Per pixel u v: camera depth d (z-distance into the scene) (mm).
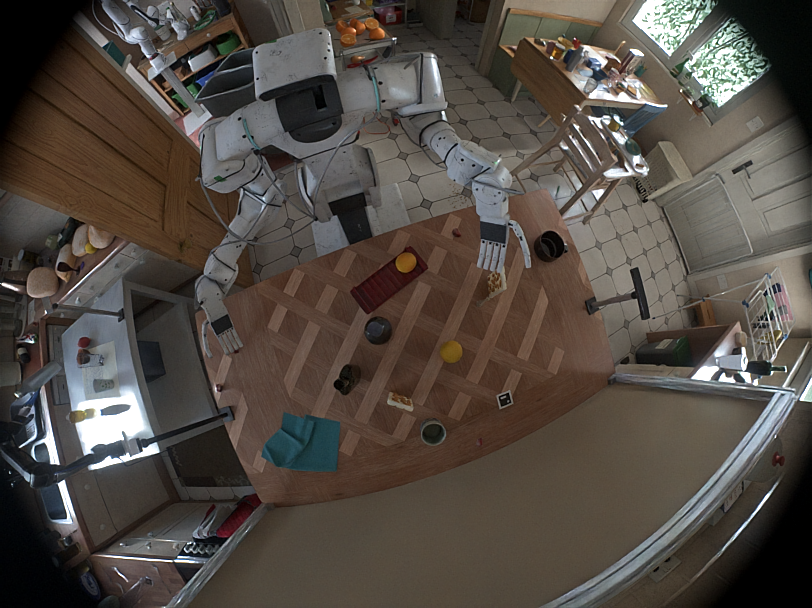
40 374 537
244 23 1625
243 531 591
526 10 1205
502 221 659
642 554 188
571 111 991
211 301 684
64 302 855
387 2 1827
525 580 267
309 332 919
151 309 1708
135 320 1691
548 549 316
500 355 910
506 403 885
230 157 401
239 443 852
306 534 601
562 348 912
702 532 438
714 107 905
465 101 1990
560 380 895
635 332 1695
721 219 1234
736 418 278
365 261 955
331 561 457
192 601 278
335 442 863
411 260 885
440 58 2108
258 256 1768
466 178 606
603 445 550
